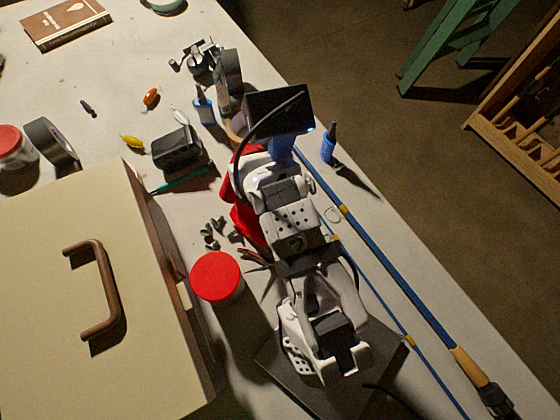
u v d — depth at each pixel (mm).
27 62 756
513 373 466
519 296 1240
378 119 1645
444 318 500
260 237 498
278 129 286
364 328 257
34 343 327
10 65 751
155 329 335
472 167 1516
